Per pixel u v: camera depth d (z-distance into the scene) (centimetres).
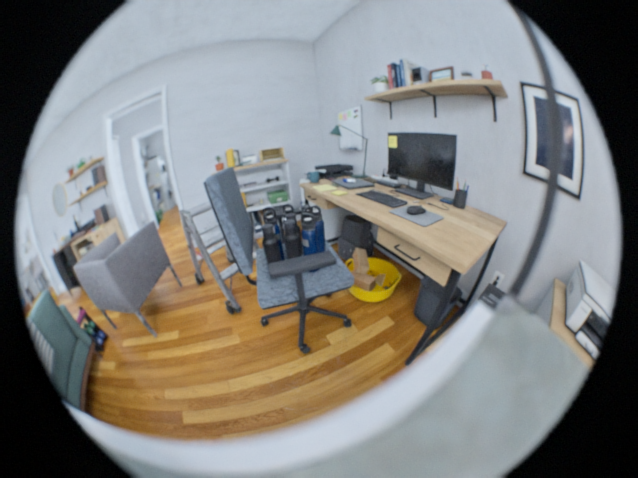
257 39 139.0
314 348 97.8
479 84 43.3
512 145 51.2
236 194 79.2
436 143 82.3
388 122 129.0
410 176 108.3
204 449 5.6
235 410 60.0
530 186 48.5
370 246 171.8
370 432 8.2
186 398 58.9
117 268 70.1
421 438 6.4
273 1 68.9
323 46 154.0
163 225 329.1
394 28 72.2
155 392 54.1
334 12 95.9
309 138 234.8
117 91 79.7
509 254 68.4
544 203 9.0
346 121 176.2
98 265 57.6
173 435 33.8
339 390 72.8
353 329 108.0
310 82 198.3
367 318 114.6
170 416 44.2
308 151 242.4
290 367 86.7
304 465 5.8
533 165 42.7
